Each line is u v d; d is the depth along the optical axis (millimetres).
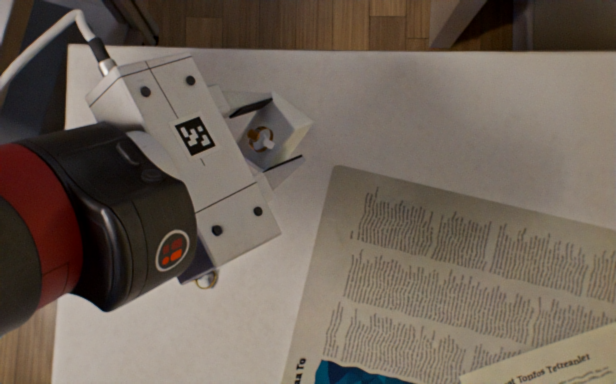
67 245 362
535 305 643
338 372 637
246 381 637
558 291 644
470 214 649
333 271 645
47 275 357
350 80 660
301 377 636
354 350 639
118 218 356
